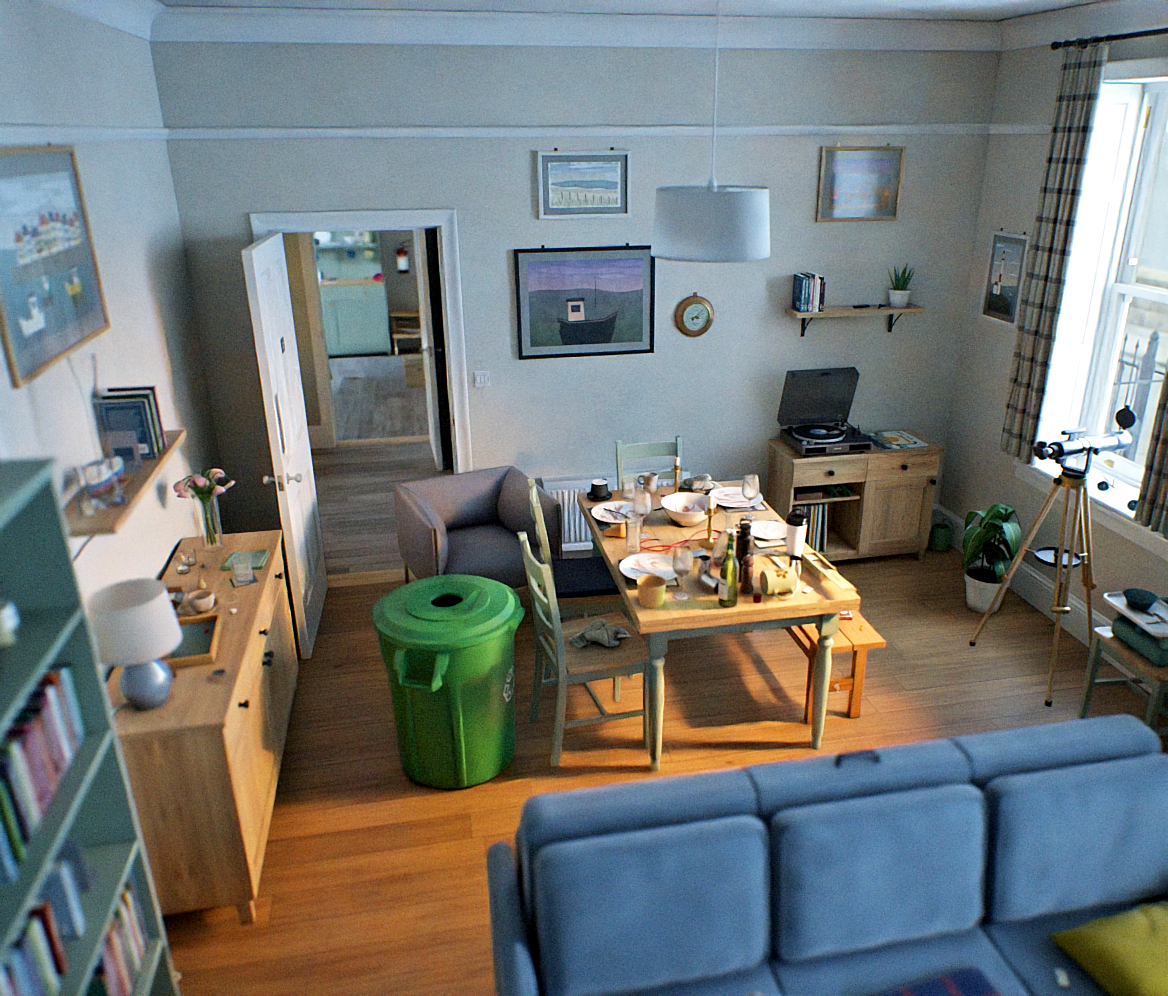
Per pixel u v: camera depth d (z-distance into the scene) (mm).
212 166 4610
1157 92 4474
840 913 2437
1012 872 2537
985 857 2569
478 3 4224
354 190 4780
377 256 11180
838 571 5697
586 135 4900
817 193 5272
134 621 2750
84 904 2246
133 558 3521
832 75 5053
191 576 3802
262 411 5091
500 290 5113
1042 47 4854
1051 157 4652
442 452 7855
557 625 3721
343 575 5669
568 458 5551
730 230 3554
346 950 3074
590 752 4048
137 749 2851
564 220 5046
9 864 1843
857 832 2401
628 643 3999
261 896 3293
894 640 4924
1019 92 5062
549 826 2365
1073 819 2528
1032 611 5212
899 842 2435
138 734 2817
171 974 2634
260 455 5176
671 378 5499
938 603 5306
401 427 8527
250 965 3020
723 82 4952
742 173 5147
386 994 2916
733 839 2349
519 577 4823
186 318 4644
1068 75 4514
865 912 2454
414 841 3545
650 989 2416
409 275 11368
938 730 4184
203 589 3693
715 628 3734
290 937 3125
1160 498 4130
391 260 11263
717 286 5352
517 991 2196
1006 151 5211
